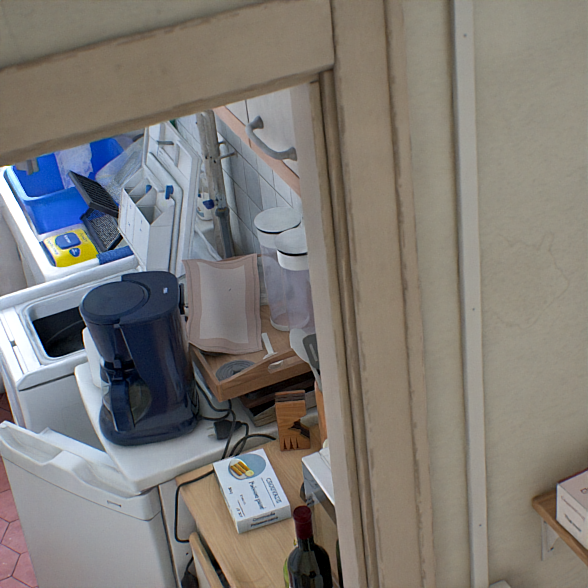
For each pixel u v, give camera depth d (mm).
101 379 2828
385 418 1421
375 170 1264
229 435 2622
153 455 2625
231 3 1136
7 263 4193
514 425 1540
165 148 3078
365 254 1306
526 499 1611
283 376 2650
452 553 1597
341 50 1187
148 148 3179
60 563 2927
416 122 1279
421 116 1278
